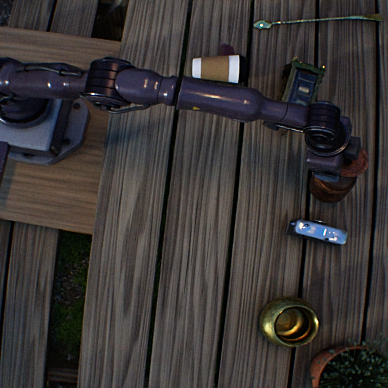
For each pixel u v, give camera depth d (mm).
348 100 1047
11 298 1220
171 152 1750
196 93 640
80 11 1334
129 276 961
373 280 1000
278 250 992
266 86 1035
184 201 989
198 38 1036
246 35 1046
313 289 988
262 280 982
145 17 1032
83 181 1166
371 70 1062
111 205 976
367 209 1020
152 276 965
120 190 981
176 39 1031
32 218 1144
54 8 1352
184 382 943
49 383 1298
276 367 962
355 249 1006
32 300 1224
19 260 1234
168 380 941
